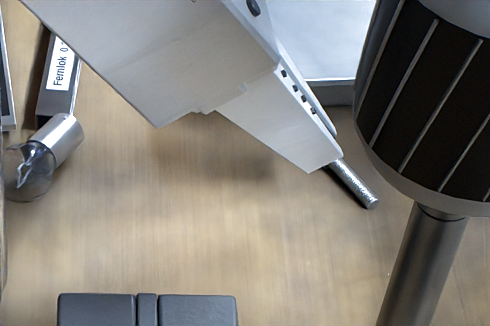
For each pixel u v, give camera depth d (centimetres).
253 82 41.9
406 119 31.5
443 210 33.1
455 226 36.3
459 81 29.6
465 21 28.4
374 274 47.6
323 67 50.5
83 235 49.0
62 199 50.2
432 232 36.5
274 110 44.4
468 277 47.4
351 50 54.7
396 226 49.0
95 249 48.6
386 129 32.3
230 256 48.2
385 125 32.3
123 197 50.2
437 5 28.8
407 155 32.1
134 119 52.9
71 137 50.4
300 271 47.7
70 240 48.9
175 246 48.6
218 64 39.0
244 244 48.6
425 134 31.3
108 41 37.8
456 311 46.4
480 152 30.8
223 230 49.0
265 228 49.1
